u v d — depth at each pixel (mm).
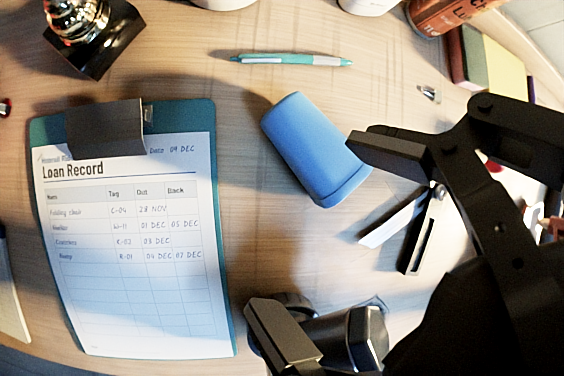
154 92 196
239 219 234
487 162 287
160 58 193
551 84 352
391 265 292
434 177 74
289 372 70
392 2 201
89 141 172
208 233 223
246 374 263
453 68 272
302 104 184
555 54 272
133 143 186
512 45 289
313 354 80
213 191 220
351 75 243
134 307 211
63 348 193
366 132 87
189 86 204
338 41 234
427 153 69
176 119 202
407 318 320
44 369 815
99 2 124
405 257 289
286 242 250
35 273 178
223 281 234
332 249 265
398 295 305
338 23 231
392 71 255
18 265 170
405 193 281
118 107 173
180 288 222
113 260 201
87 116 167
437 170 67
